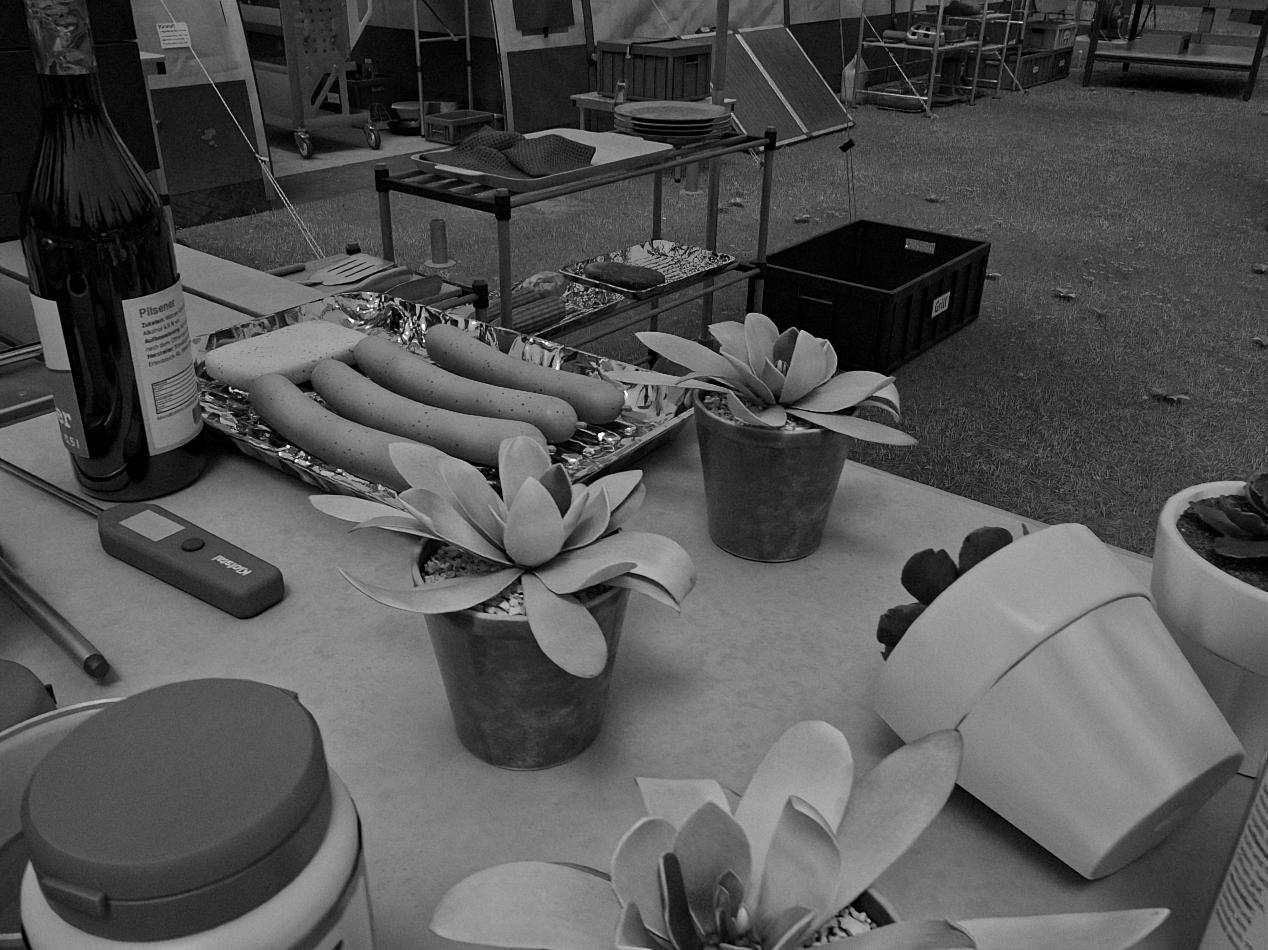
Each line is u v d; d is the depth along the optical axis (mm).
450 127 5128
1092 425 2368
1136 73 8272
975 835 366
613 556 370
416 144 5186
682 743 405
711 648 458
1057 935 220
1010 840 364
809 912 217
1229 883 279
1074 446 2270
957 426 2352
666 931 234
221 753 203
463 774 388
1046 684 326
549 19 4839
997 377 2592
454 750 400
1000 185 4574
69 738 206
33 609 453
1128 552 534
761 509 502
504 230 1612
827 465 494
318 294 880
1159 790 310
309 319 776
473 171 1684
